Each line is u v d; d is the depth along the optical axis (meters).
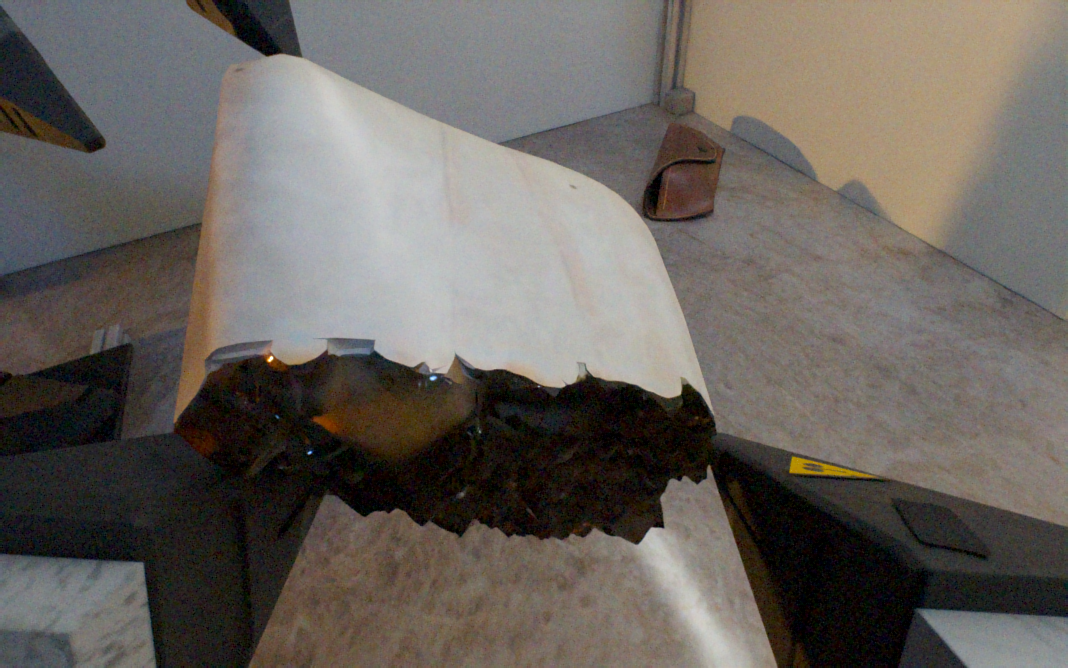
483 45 0.659
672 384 0.075
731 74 0.684
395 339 0.059
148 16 0.517
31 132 0.117
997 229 0.463
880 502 0.067
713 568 0.320
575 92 0.747
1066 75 0.389
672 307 0.088
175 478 0.058
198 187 0.625
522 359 0.065
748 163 0.659
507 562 0.331
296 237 0.061
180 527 0.054
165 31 0.529
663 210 0.583
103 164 0.574
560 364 0.068
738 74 0.674
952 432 0.374
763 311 0.473
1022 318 0.446
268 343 0.056
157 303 0.542
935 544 0.053
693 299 0.490
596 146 0.720
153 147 0.583
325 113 0.070
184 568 0.055
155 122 0.570
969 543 0.053
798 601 0.070
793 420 0.390
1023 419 0.378
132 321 0.524
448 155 0.079
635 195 0.625
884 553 0.054
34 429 0.388
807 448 0.373
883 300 0.472
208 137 0.598
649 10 0.719
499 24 0.652
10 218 0.569
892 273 0.497
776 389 0.411
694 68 0.743
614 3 0.694
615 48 0.732
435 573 0.330
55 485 0.053
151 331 0.512
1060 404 0.384
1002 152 0.441
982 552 0.052
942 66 0.460
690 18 0.718
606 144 0.722
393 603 0.319
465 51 0.655
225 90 0.069
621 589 0.316
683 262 0.530
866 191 0.565
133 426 0.430
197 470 0.061
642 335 0.077
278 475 0.075
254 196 0.062
